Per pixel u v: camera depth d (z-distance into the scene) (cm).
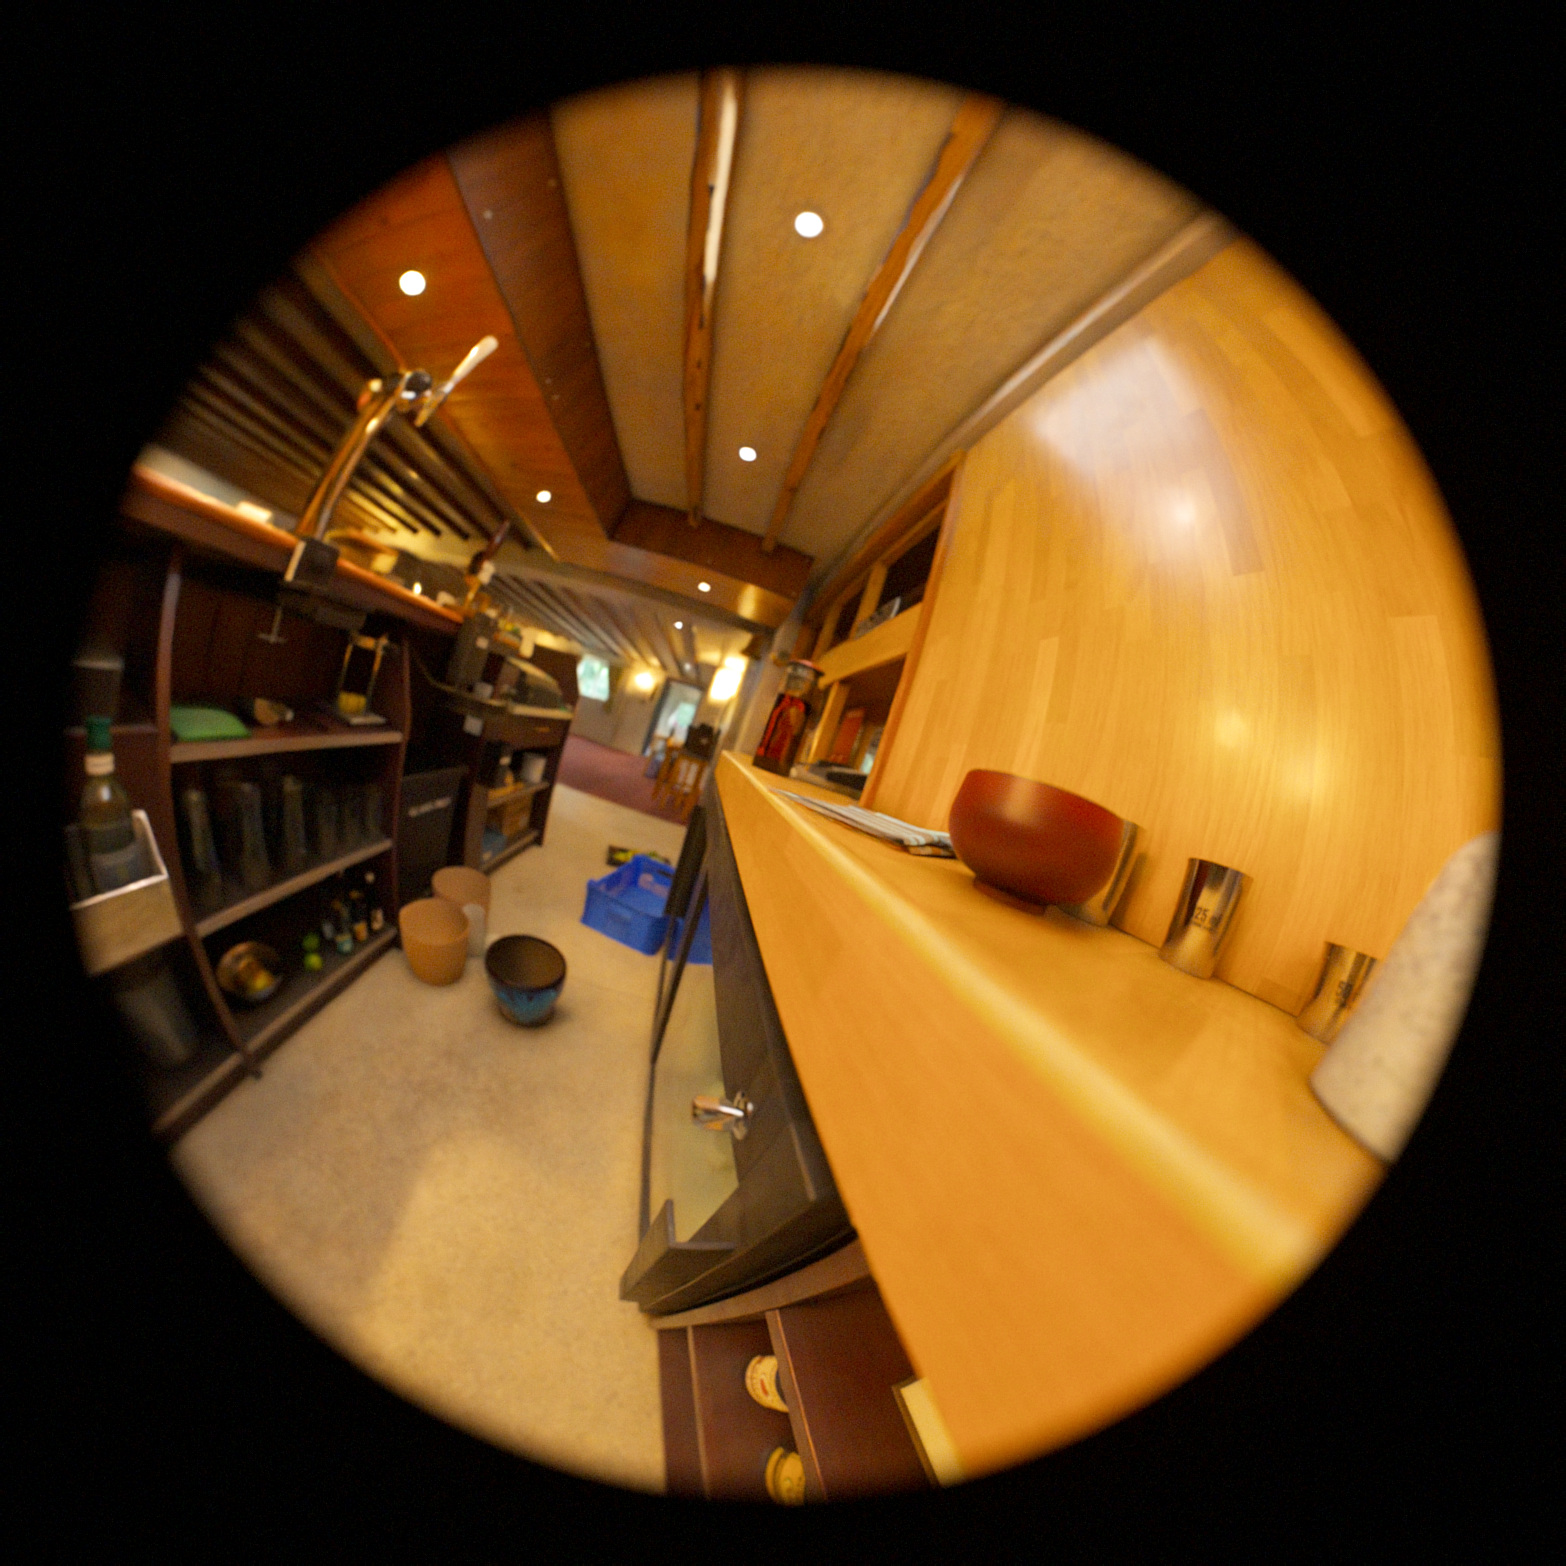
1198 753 16.4
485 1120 39.3
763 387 72.5
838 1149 8.0
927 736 59.8
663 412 88.5
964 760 48.6
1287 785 8.1
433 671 100.1
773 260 23.9
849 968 12.6
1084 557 30.4
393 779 61.6
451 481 124.2
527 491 110.2
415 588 439.0
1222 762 14.0
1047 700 35.5
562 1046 74.4
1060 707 33.3
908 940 10.1
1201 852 14.7
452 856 116.5
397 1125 23.0
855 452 95.7
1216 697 14.7
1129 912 19.7
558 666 180.2
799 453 96.2
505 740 122.7
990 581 50.7
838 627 215.0
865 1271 5.1
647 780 551.7
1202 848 14.7
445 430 74.8
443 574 352.9
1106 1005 6.4
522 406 55.1
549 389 51.7
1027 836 15.0
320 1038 23.1
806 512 144.2
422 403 18.2
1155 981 8.8
